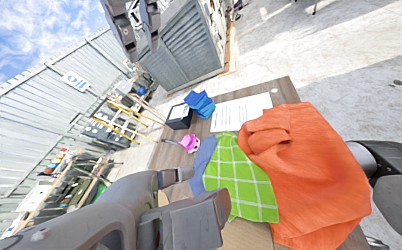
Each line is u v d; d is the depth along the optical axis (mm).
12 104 1776
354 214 137
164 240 65
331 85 884
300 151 223
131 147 2413
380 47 835
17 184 1710
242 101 390
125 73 3368
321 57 1056
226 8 3374
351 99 770
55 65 2225
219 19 2056
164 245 64
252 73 1483
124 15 141
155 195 99
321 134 211
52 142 2067
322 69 991
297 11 1650
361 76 806
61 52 2321
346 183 156
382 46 831
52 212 1966
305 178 193
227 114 397
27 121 1825
